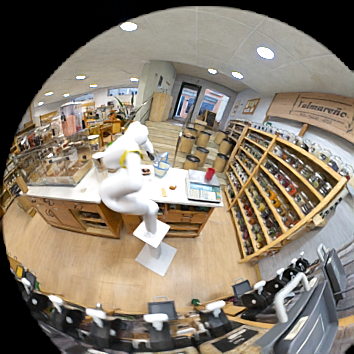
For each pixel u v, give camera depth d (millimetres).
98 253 921
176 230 1432
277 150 1161
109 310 478
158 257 1187
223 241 1750
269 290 470
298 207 845
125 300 731
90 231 920
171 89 2933
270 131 1257
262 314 302
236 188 2163
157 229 774
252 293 385
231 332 210
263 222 1329
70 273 538
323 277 349
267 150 1296
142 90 1444
